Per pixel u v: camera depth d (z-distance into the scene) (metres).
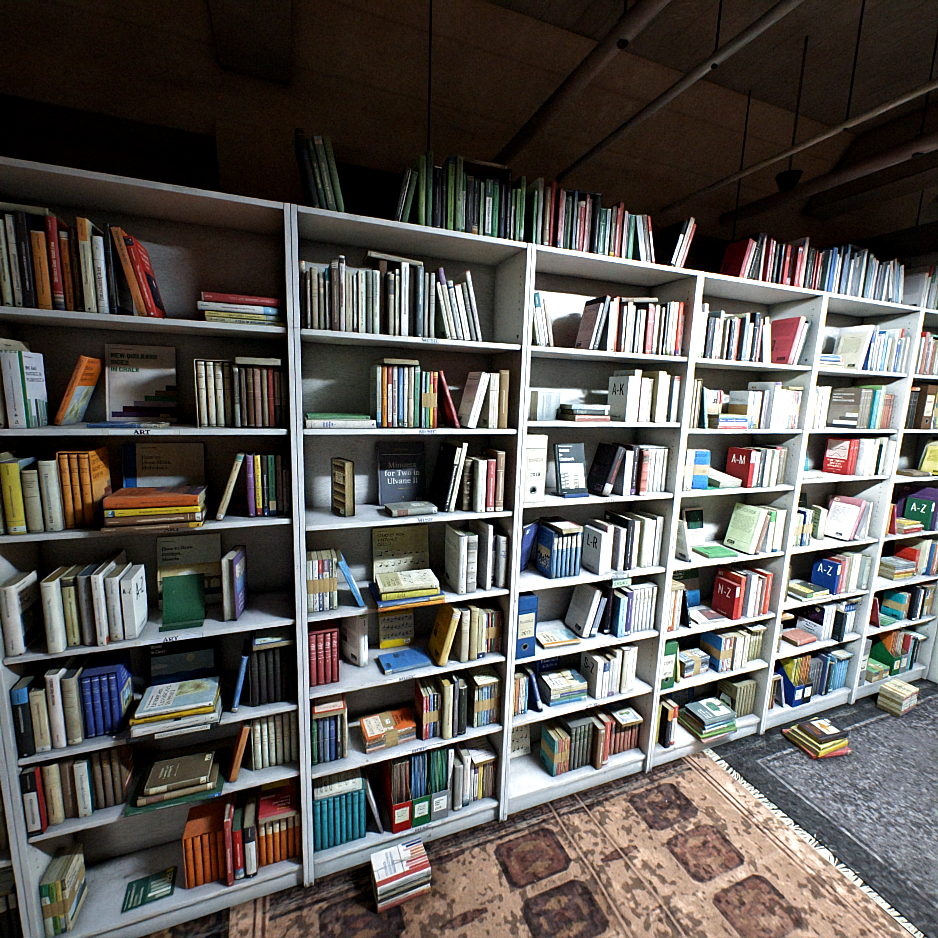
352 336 1.482
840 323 2.686
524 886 1.752
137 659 1.643
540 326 1.738
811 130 2.487
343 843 1.794
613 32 1.319
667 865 1.848
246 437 1.656
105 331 1.462
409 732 1.837
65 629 1.347
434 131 2.027
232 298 1.363
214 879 1.643
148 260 1.378
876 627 2.911
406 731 1.829
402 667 1.764
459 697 1.856
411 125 1.990
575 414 1.874
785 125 2.430
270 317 1.406
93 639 1.364
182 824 1.790
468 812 1.950
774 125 2.415
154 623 1.502
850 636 2.788
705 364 2.124
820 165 2.661
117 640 1.392
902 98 1.521
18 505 1.255
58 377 1.438
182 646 1.666
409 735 1.837
